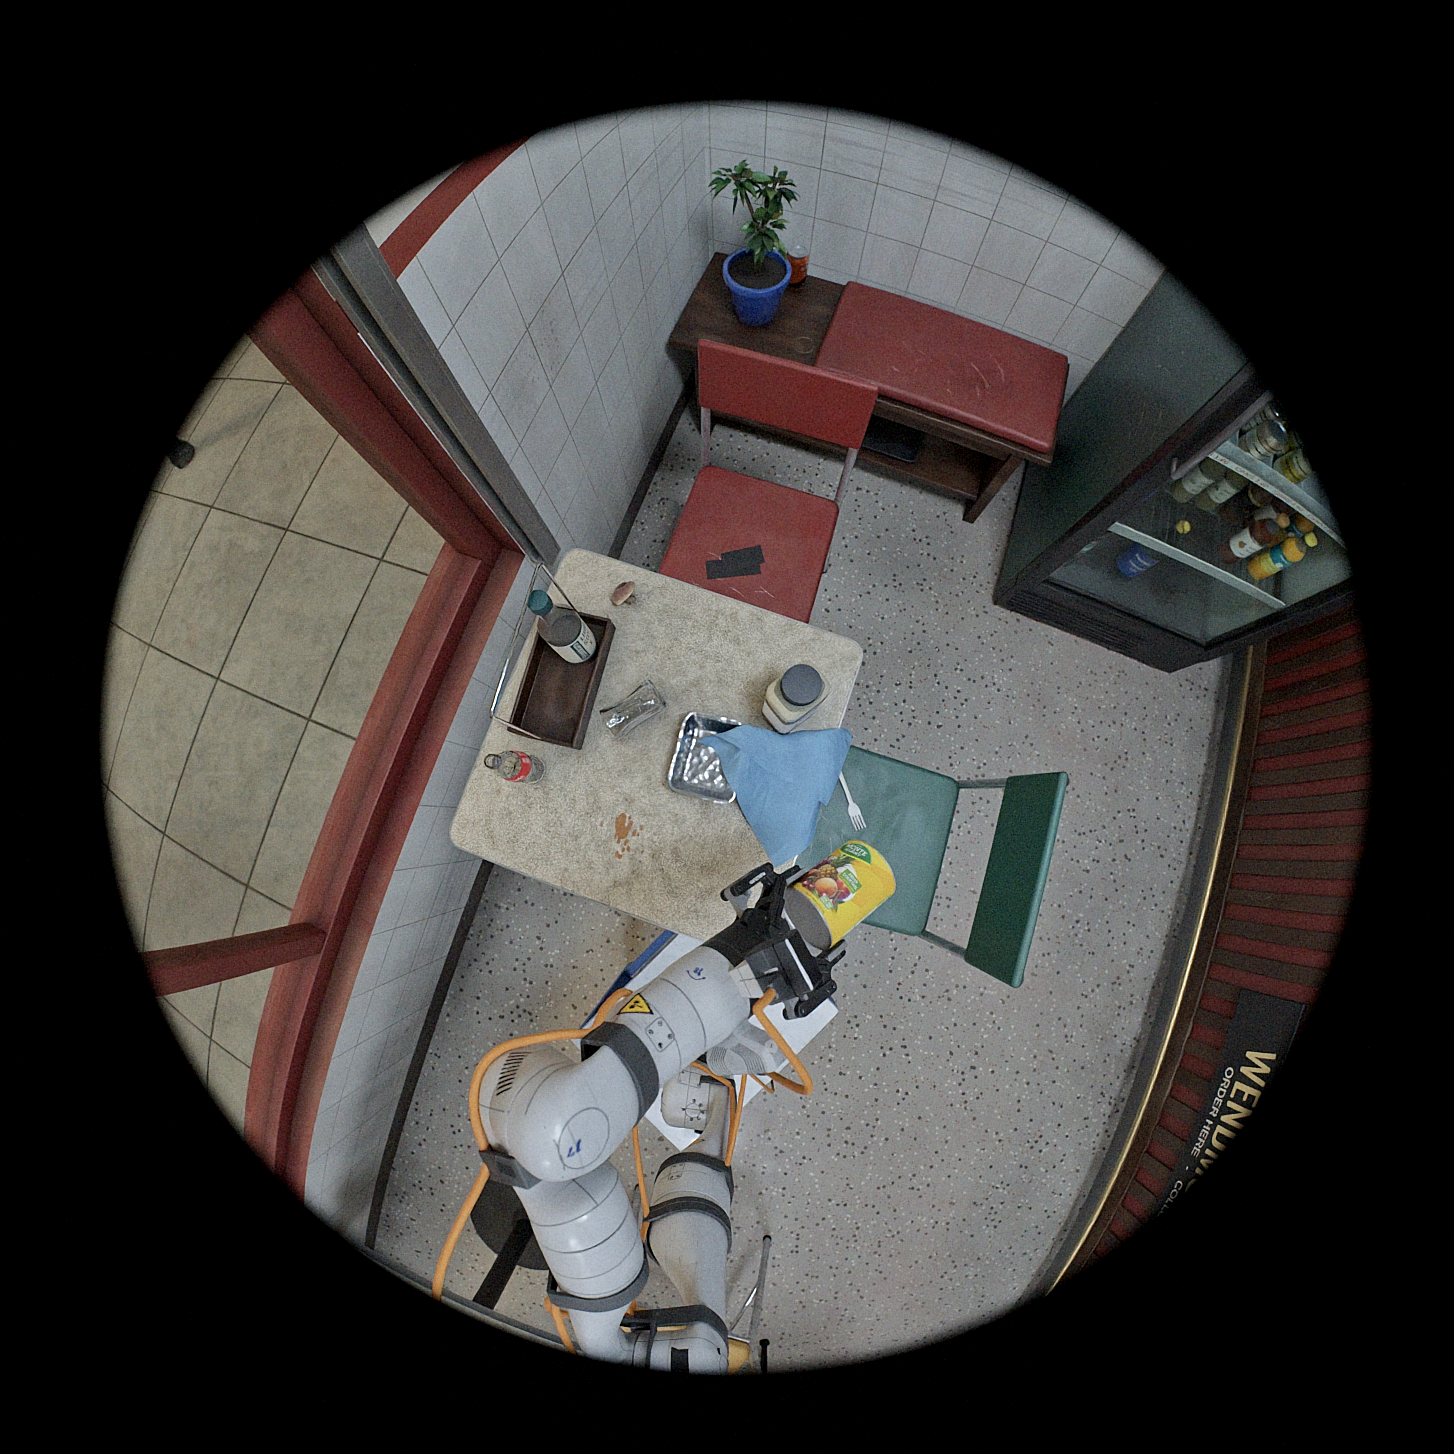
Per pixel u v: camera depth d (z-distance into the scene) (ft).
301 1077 3.504
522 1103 1.033
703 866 3.152
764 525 4.380
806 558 4.340
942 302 4.829
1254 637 4.491
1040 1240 4.935
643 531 6.060
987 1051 5.264
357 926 3.684
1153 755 5.719
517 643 4.462
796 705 2.691
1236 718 5.585
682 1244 1.618
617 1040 1.185
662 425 5.821
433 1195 4.993
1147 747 5.731
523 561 4.097
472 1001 5.313
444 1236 4.918
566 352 3.558
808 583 4.309
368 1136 4.368
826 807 4.052
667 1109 2.435
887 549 6.044
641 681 3.311
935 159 3.486
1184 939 5.322
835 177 3.962
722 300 4.904
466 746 4.218
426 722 3.904
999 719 5.767
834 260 4.788
